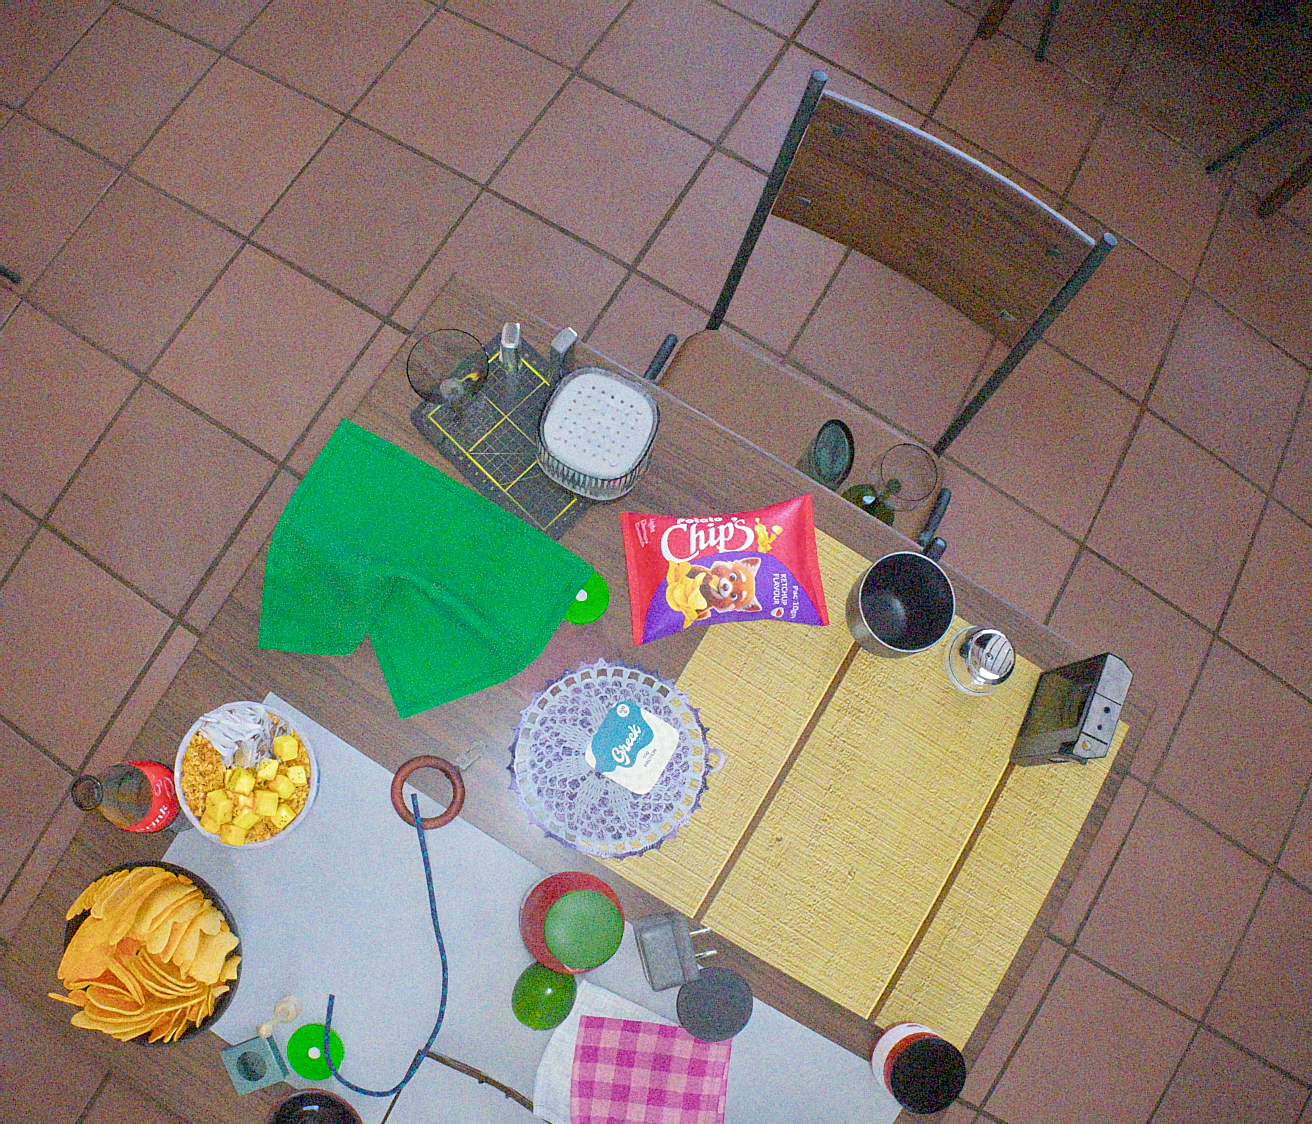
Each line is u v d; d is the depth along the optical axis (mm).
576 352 1055
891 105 1987
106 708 1709
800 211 1206
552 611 991
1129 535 1814
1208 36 2071
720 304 1388
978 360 1876
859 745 979
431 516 1016
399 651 989
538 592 998
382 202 1911
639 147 1949
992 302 1170
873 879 953
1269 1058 1618
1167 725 1743
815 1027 926
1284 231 1966
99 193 1908
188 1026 876
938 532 1806
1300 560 1814
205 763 851
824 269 1905
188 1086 899
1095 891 1681
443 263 1889
